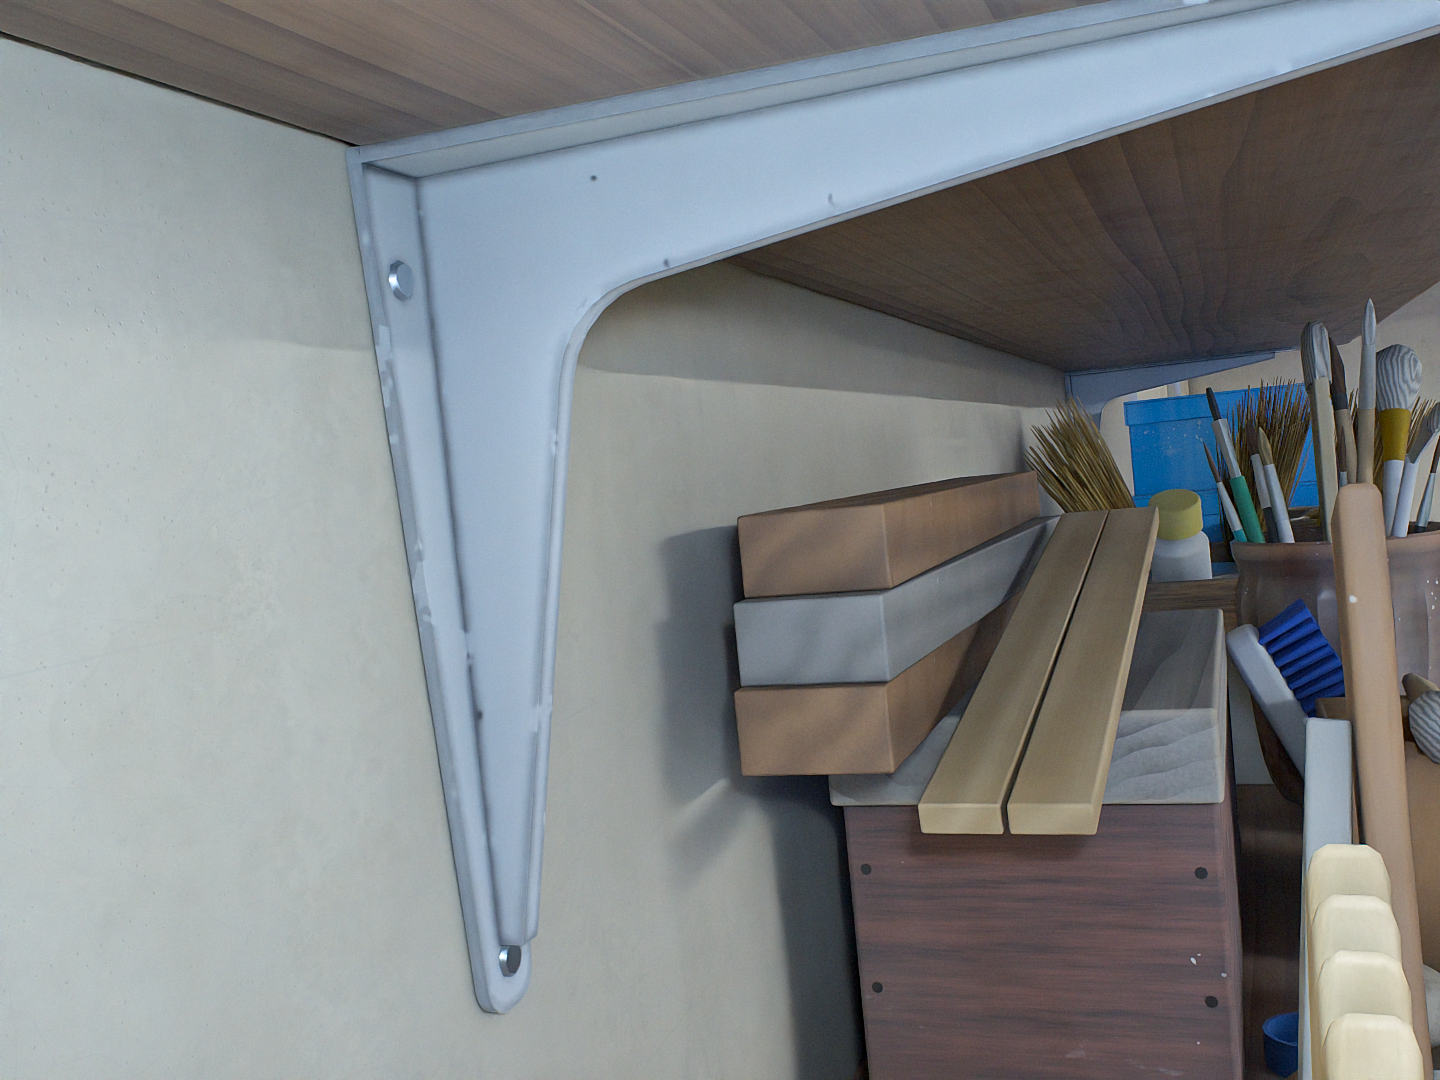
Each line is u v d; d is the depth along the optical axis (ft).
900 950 1.364
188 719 0.662
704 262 0.816
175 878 0.646
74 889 0.591
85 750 0.602
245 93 0.689
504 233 0.846
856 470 1.865
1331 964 0.305
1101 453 3.224
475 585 0.875
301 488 0.755
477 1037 0.879
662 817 1.176
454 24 0.620
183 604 0.664
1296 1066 1.484
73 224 0.618
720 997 1.268
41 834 0.577
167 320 0.669
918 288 1.775
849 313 1.893
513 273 0.846
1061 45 0.714
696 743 1.260
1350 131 1.052
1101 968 1.294
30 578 0.581
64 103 0.618
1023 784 1.069
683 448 1.284
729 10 0.638
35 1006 0.567
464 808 0.864
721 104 0.763
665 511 1.233
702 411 1.338
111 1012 0.604
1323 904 0.322
